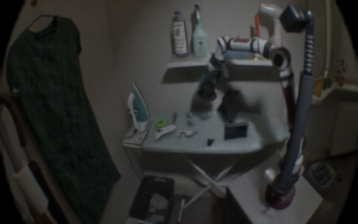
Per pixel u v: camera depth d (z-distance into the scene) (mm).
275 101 1060
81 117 761
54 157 570
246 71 1027
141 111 1113
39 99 505
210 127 1030
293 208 604
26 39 384
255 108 1121
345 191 1014
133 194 1447
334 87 1087
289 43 864
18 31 374
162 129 1010
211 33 975
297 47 856
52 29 547
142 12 997
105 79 1100
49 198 305
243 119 1043
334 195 1078
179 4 933
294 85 492
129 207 1345
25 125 474
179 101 1231
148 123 1176
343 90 1057
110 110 1167
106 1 993
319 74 1083
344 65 1045
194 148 905
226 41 677
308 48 322
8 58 308
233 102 925
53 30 554
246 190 776
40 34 478
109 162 997
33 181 225
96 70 997
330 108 1287
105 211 1021
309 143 1417
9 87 342
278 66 502
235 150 850
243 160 1340
